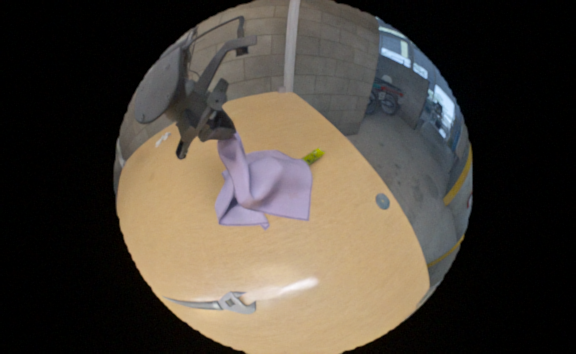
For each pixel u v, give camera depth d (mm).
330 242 265
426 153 1905
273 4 262
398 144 1878
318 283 212
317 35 679
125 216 173
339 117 1519
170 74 51
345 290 199
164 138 446
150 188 296
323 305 180
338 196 332
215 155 394
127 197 234
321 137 464
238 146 215
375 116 2397
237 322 136
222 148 219
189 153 399
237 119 522
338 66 991
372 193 340
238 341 84
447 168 1778
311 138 457
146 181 310
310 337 122
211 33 363
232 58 663
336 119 1528
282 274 222
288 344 104
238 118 527
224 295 168
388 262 226
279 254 247
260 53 718
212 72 110
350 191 341
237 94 925
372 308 156
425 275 163
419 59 4519
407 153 1765
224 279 200
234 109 582
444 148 2467
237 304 161
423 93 1624
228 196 271
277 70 890
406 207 1176
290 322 153
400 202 1215
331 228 283
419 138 2241
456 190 864
